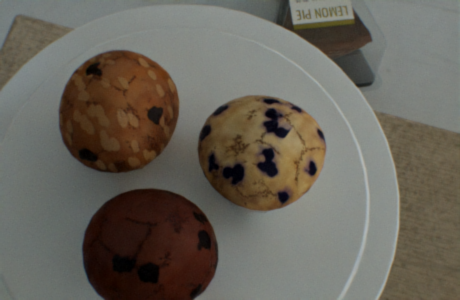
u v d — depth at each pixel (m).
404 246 0.678
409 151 0.705
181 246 0.538
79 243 0.607
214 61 0.656
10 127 0.635
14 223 0.610
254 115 0.568
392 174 0.632
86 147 0.573
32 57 0.726
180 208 0.550
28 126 0.635
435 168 0.701
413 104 0.852
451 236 0.682
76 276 0.599
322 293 0.598
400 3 0.890
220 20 0.671
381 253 0.612
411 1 0.891
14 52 0.728
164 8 0.673
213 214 0.616
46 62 0.656
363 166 0.631
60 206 0.615
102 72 0.574
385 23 0.881
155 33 0.663
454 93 0.857
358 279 0.605
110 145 0.567
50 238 0.607
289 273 0.602
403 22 0.882
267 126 0.562
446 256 0.676
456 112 0.850
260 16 0.881
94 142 0.569
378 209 0.623
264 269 0.603
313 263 0.605
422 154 0.705
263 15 0.882
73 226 0.611
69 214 0.613
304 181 0.571
